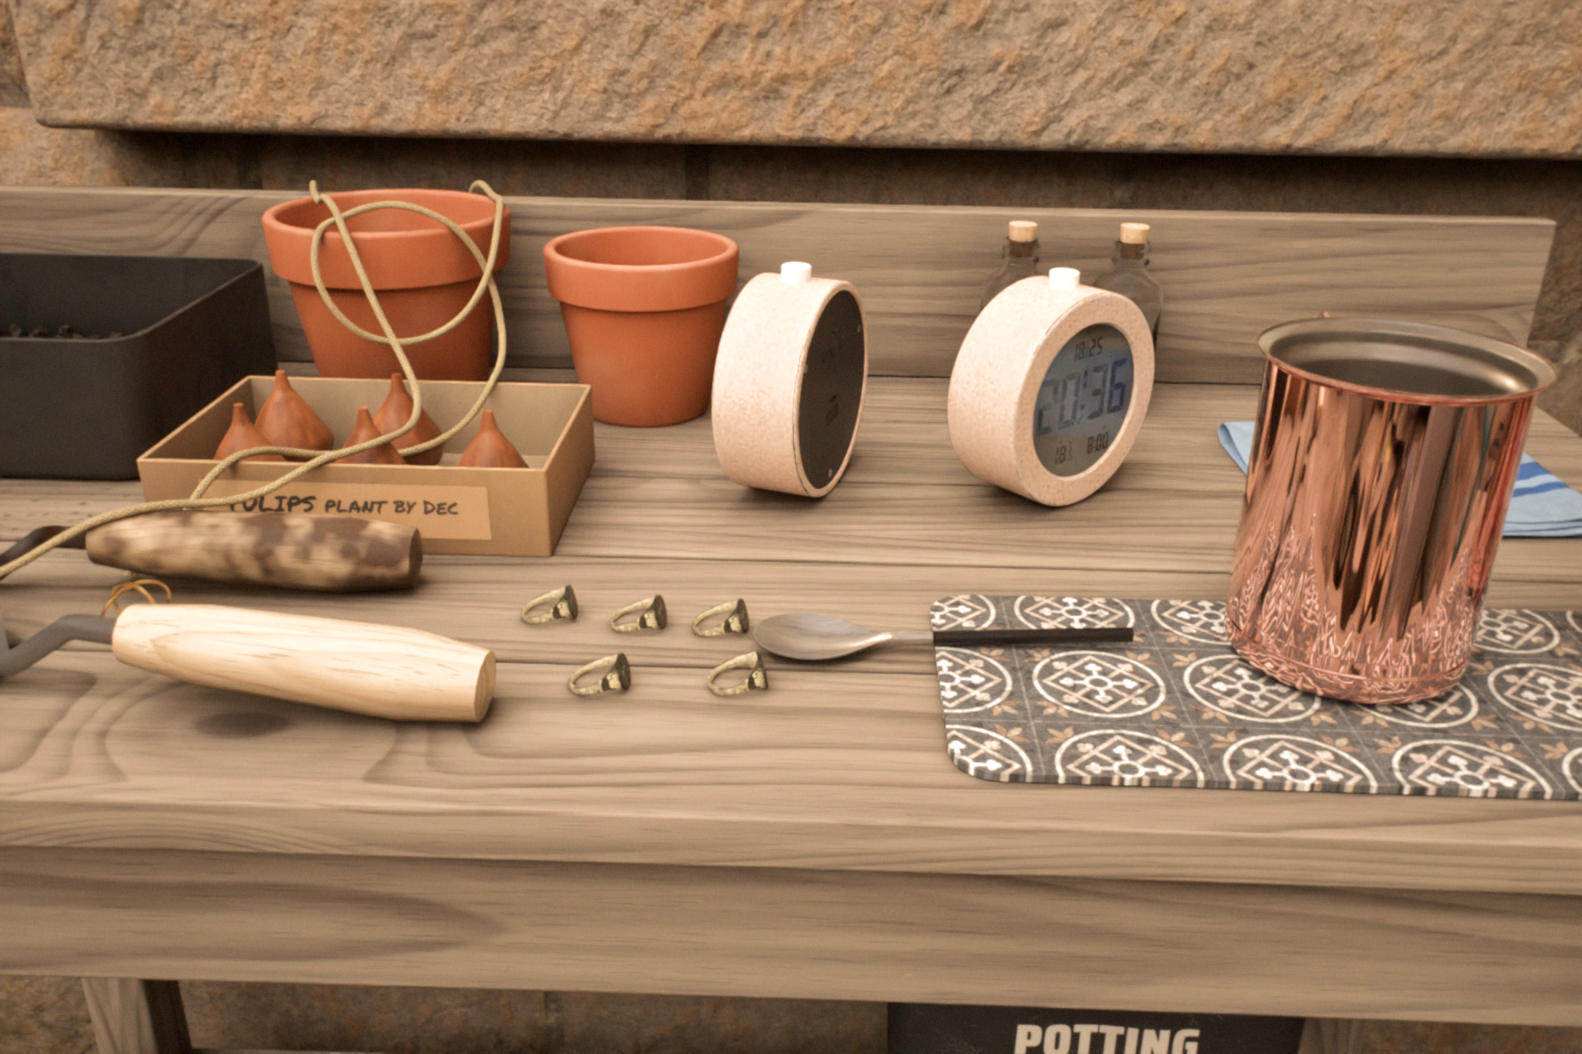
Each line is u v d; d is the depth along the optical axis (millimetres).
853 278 785
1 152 853
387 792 415
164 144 849
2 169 858
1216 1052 794
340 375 694
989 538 596
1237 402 775
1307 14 739
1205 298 784
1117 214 767
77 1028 1156
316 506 563
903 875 431
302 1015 1142
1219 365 800
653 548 581
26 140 850
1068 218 768
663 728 450
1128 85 756
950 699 464
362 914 444
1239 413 758
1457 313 783
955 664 486
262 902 443
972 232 772
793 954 445
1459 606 445
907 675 485
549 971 451
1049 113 764
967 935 440
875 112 766
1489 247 768
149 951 453
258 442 585
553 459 569
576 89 766
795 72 759
